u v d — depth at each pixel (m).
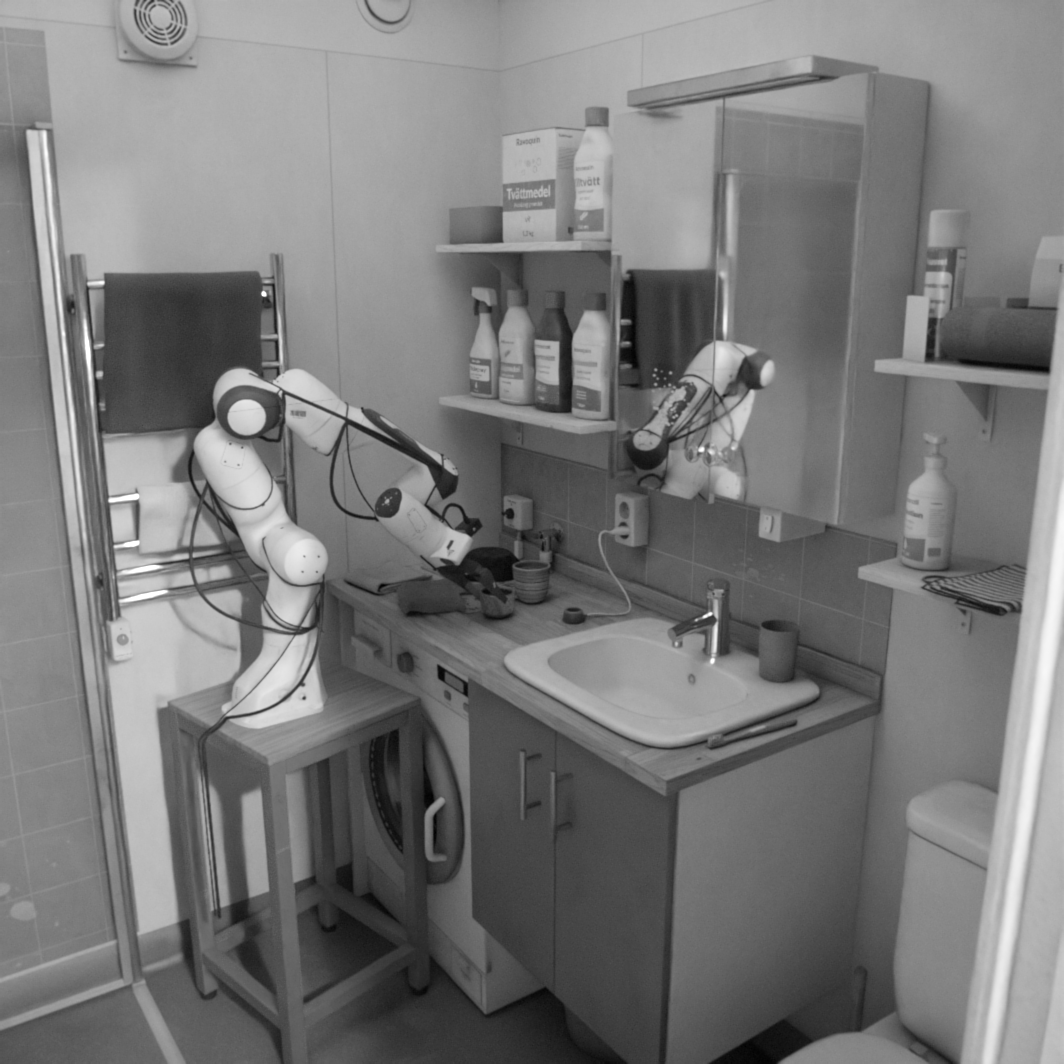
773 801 1.746
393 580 2.470
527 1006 2.368
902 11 1.624
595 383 2.192
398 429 2.098
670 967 1.686
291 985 2.095
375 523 2.598
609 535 2.438
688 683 2.016
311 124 2.297
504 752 1.989
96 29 2.009
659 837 1.629
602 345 2.165
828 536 1.901
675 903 1.652
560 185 2.184
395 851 2.491
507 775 1.993
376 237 2.443
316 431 2.009
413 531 2.071
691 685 2.009
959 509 1.674
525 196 2.259
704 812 1.647
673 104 1.876
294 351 2.384
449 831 2.254
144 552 2.180
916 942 1.630
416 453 1.997
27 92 1.961
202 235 2.211
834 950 1.956
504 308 2.667
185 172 2.164
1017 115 1.498
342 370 2.463
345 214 2.387
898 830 1.866
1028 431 1.557
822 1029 2.093
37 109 1.977
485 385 2.547
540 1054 2.221
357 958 2.532
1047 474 0.513
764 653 1.881
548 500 2.623
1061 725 0.559
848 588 1.880
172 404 2.146
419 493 2.131
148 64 2.078
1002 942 0.588
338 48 2.296
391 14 2.327
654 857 1.647
